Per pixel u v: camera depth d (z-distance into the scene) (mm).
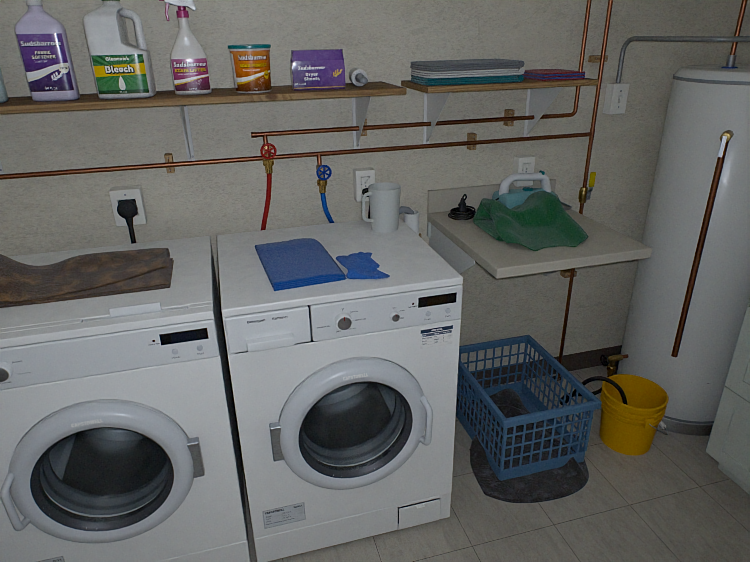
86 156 1802
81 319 1363
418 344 1603
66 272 1579
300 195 2043
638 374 2408
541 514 1950
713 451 2040
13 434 1377
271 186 1911
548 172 2288
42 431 1351
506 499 2008
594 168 2341
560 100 2178
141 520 1530
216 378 1469
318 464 1643
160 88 1783
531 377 2492
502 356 2486
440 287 1551
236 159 1882
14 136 1725
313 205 2071
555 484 2070
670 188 2105
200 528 1648
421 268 1615
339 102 1952
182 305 1426
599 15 2086
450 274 1573
